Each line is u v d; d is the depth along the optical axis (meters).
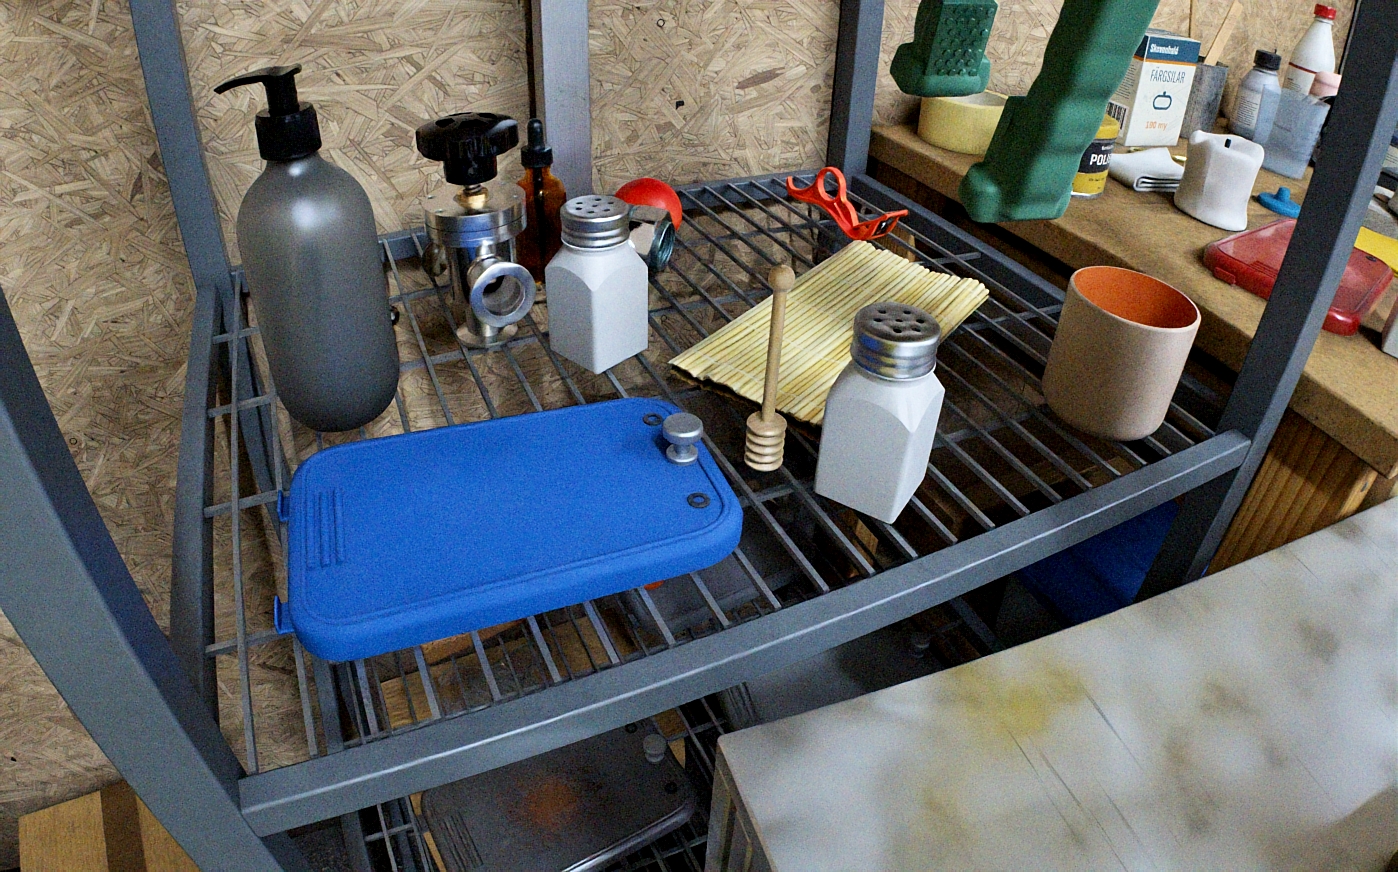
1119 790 0.283
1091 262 0.611
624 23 0.672
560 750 0.679
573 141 0.665
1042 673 0.330
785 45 0.745
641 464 0.411
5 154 0.506
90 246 0.577
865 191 0.809
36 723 0.791
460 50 0.628
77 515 0.194
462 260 0.489
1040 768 0.293
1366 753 0.285
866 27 0.730
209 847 0.270
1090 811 0.277
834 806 0.284
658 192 0.625
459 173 0.460
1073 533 0.414
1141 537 0.964
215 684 0.332
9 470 0.167
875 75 0.764
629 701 0.325
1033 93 0.212
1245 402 0.467
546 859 0.598
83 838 0.765
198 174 0.561
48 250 0.561
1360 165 0.357
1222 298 0.540
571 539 0.368
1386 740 0.288
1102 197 0.697
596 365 0.499
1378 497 0.474
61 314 0.593
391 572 0.348
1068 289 0.451
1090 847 0.265
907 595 0.370
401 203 0.681
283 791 0.278
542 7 0.590
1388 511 0.414
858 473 0.396
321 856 1.075
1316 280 0.402
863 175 0.821
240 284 0.615
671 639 0.344
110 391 0.649
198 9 0.521
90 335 0.614
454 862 0.590
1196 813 0.272
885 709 0.318
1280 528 0.512
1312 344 0.435
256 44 0.555
